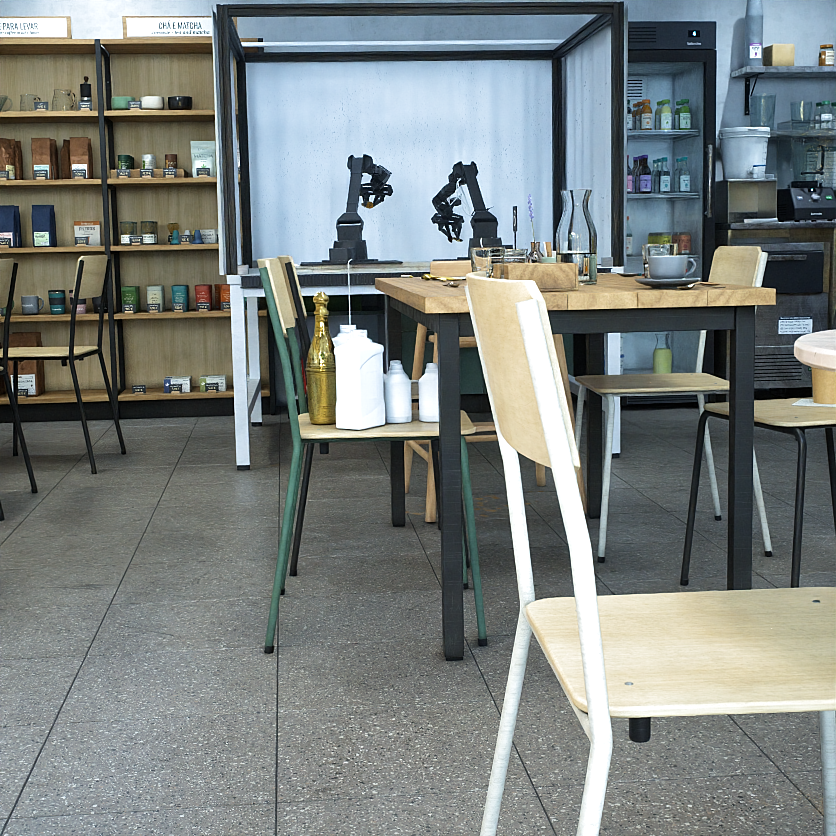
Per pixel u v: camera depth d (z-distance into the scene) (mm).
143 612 3111
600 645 1091
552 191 6251
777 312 6529
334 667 2682
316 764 2186
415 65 6154
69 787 2112
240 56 5866
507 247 4982
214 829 1950
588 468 4036
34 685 2608
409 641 2846
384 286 3598
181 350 6882
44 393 6714
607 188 5319
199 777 2142
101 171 6391
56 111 6331
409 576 3396
